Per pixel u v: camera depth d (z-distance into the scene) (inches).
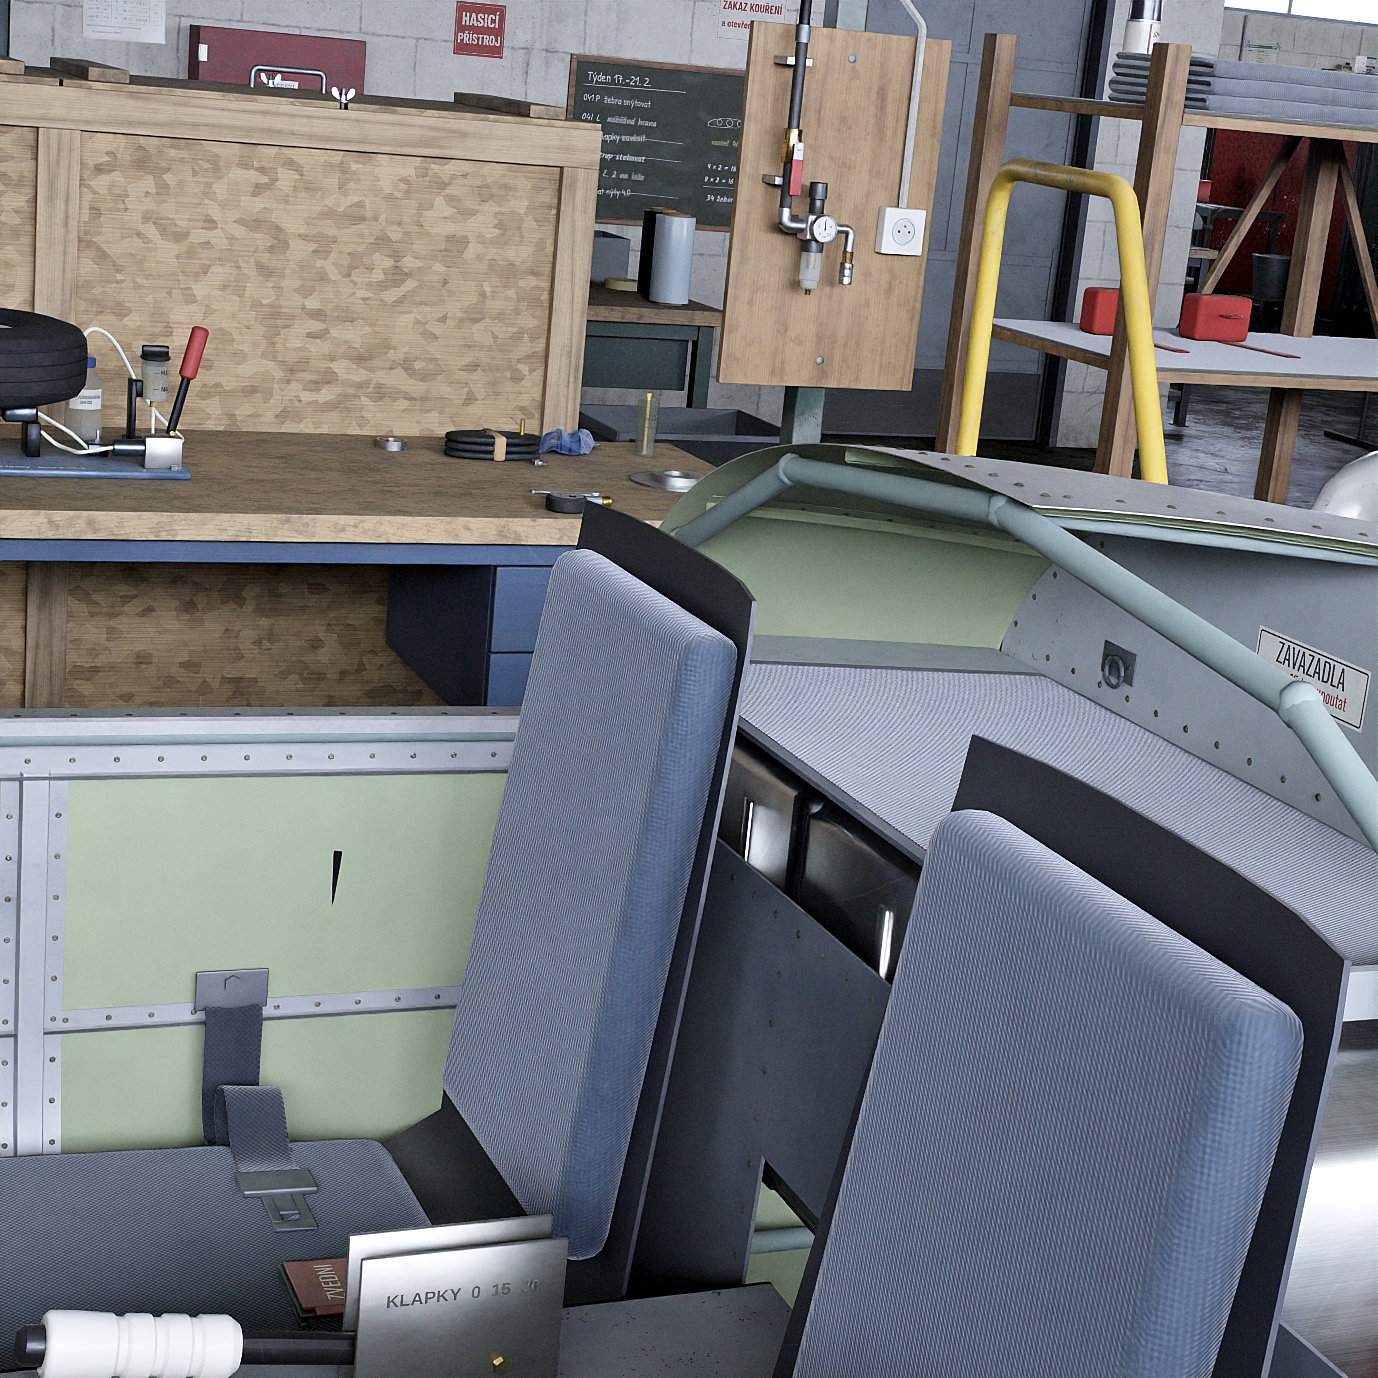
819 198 169.74
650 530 65.46
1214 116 153.88
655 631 60.25
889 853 57.86
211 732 69.56
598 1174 60.99
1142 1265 38.87
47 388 136.97
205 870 71.74
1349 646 59.89
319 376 171.44
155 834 70.92
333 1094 74.67
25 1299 59.73
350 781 72.53
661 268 257.76
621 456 165.05
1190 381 158.63
